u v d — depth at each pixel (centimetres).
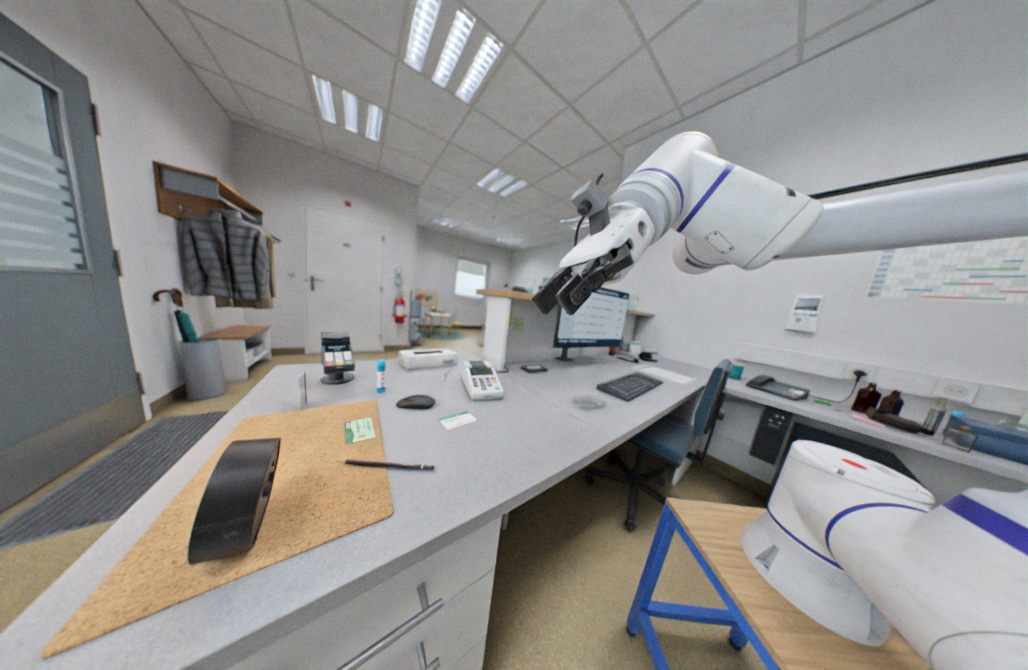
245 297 181.6
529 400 72.7
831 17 96.5
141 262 129.2
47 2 84.5
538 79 149.1
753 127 133.9
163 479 29.3
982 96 79.3
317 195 268.2
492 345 103.8
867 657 31.6
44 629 15.9
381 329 344.1
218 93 182.7
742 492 134.0
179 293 156.0
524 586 77.9
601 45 123.5
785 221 24.5
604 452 53.0
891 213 28.2
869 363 101.6
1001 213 24.4
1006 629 18.4
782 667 30.6
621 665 60.8
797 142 119.4
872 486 32.8
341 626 24.6
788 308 124.3
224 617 18.1
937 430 82.8
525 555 88.5
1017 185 23.7
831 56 108.2
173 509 25.6
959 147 83.3
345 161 277.0
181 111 154.8
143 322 130.9
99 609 17.2
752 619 35.5
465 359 110.5
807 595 36.7
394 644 29.8
